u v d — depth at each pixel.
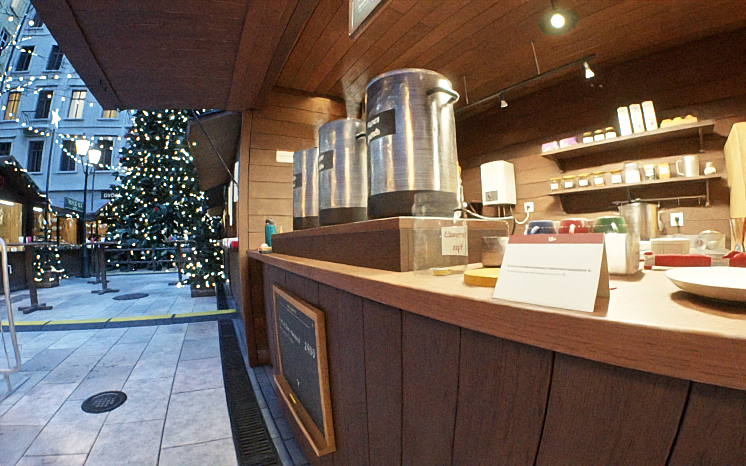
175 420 1.201
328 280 0.588
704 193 1.170
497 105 2.570
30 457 0.578
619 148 1.645
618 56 1.454
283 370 1.144
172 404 1.348
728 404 0.098
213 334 2.722
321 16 1.370
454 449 0.328
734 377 0.085
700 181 1.153
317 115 2.355
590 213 1.905
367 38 1.612
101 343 2.040
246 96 1.768
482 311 0.262
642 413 0.150
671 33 1.053
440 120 0.674
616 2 0.991
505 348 0.273
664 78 1.276
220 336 2.680
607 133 1.575
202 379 1.726
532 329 0.215
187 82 1.411
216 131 2.548
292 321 0.933
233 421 1.294
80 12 0.617
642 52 1.328
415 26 1.490
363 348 0.539
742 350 0.084
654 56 1.296
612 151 1.707
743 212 0.770
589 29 1.272
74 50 0.790
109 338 2.201
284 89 2.181
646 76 1.383
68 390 1.175
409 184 0.660
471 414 0.308
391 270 0.524
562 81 1.956
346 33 1.549
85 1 0.583
